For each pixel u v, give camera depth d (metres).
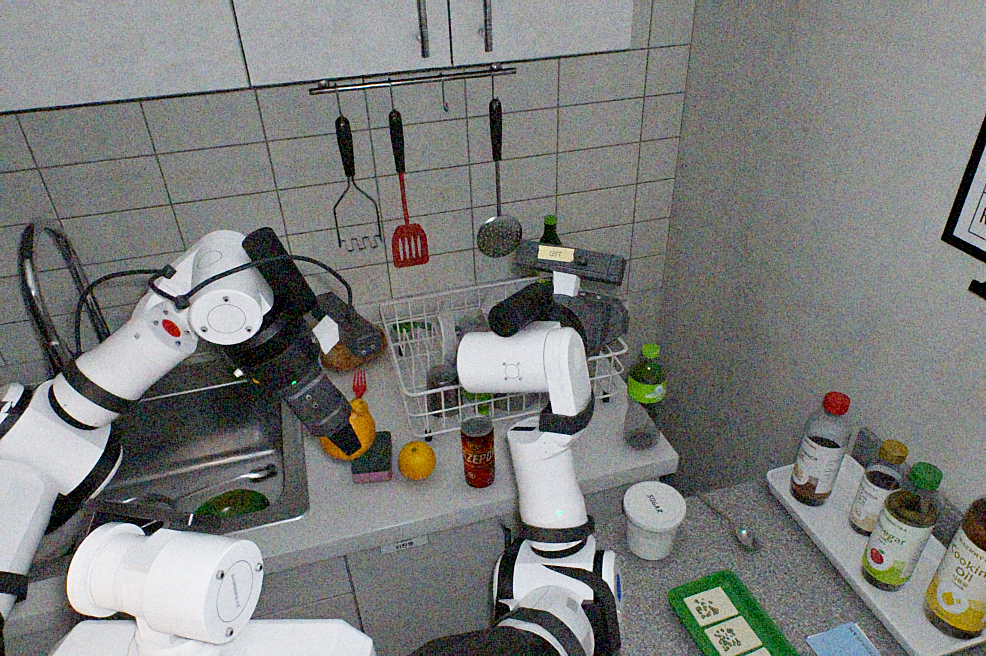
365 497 1.156
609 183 1.602
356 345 0.761
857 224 1.118
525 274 1.669
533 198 1.569
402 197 1.417
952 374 0.995
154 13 0.897
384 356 1.491
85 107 1.223
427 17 0.992
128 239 1.362
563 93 1.456
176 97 1.256
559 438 0.691
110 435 0.760
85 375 0.697
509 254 1.627
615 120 1.523
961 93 0.902
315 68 0.986
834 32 1.091
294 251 1.473
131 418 1.399
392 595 1.255
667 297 1.795
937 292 0.994
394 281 1.578
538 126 1.480
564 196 1.587
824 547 1.021
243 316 0.662
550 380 0.672
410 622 1.312
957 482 1.020
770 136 1.285
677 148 1.603
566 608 0.661
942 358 1.006
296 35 0.957
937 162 0.955
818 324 1.252
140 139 1.274
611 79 1.470
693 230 1.610
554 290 0.804
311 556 1.088
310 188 1.411
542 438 0.699
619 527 1.088
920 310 1.028
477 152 1.471
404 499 1.150
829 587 0.987
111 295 1.411
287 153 1.362
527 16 1.031
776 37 1.221
